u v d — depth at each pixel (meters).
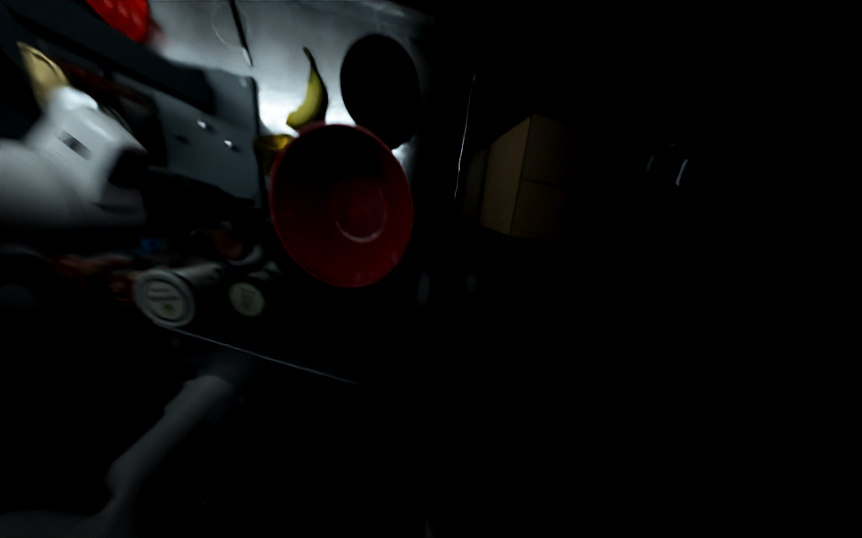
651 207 0.480
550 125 0.360
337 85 0.424
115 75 0.356
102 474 1.609
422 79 0.445
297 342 1.515
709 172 0.558
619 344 1.976
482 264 0.640
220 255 0.486
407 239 0.407
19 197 0.132
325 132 0.342
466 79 0.582
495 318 0.064
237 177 0.434
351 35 0.401
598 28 0.352
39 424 1.383
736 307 1.244
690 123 0.539
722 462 1.226
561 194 0.403
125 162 0.172
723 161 0.531
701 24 0.302
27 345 0.146
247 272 0.509
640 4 0.298
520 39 0.413
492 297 0.070
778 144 0.440
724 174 0.528
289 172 0.360
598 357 2.117
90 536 0.293
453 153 0.842
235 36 0.371
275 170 0.330
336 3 0.361
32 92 0.180
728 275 1.288
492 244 0.625
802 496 0.940
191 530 1.619
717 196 0.539
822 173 0.414
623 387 1.893
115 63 0.243
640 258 0.526
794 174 0.418
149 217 0.211
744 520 1.076
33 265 0.141
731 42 0.315
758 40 0.301
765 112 0.434
